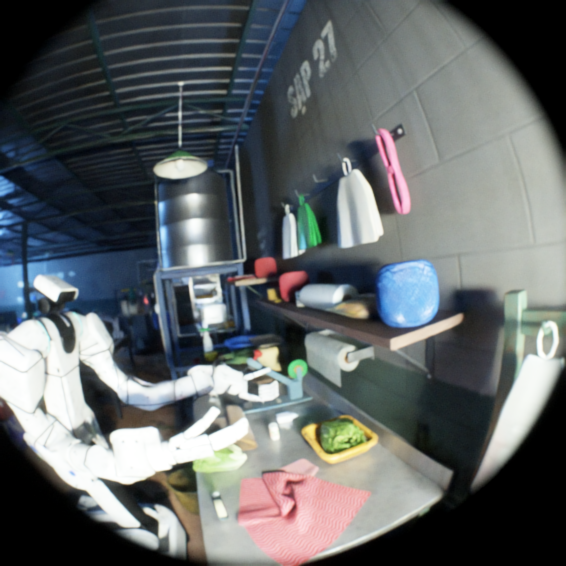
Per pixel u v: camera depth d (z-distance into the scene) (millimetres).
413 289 458
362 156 794
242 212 2830
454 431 466
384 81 614
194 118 2878
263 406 1199
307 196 1240
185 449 434
